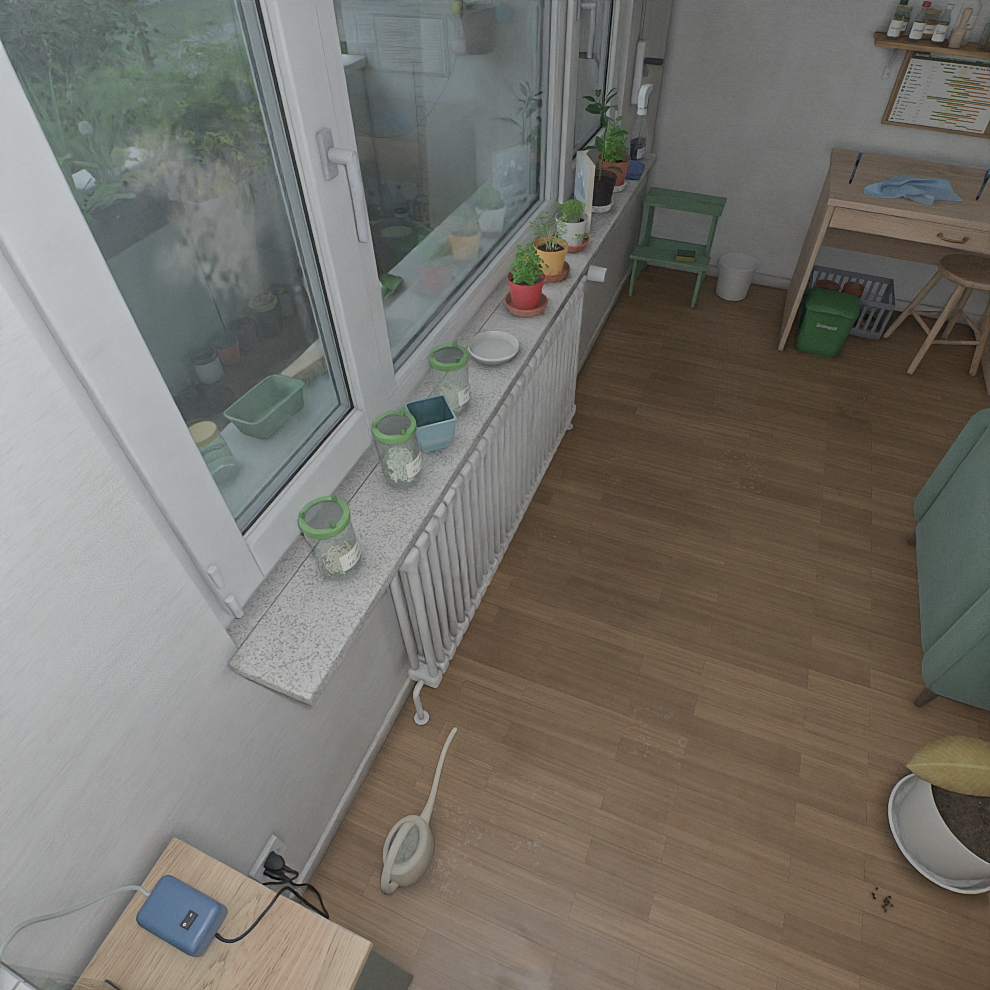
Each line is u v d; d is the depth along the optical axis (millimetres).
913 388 2814
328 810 1547
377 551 1135
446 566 1530
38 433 596
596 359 2996
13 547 602
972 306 3109
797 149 2937
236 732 1067
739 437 2606
